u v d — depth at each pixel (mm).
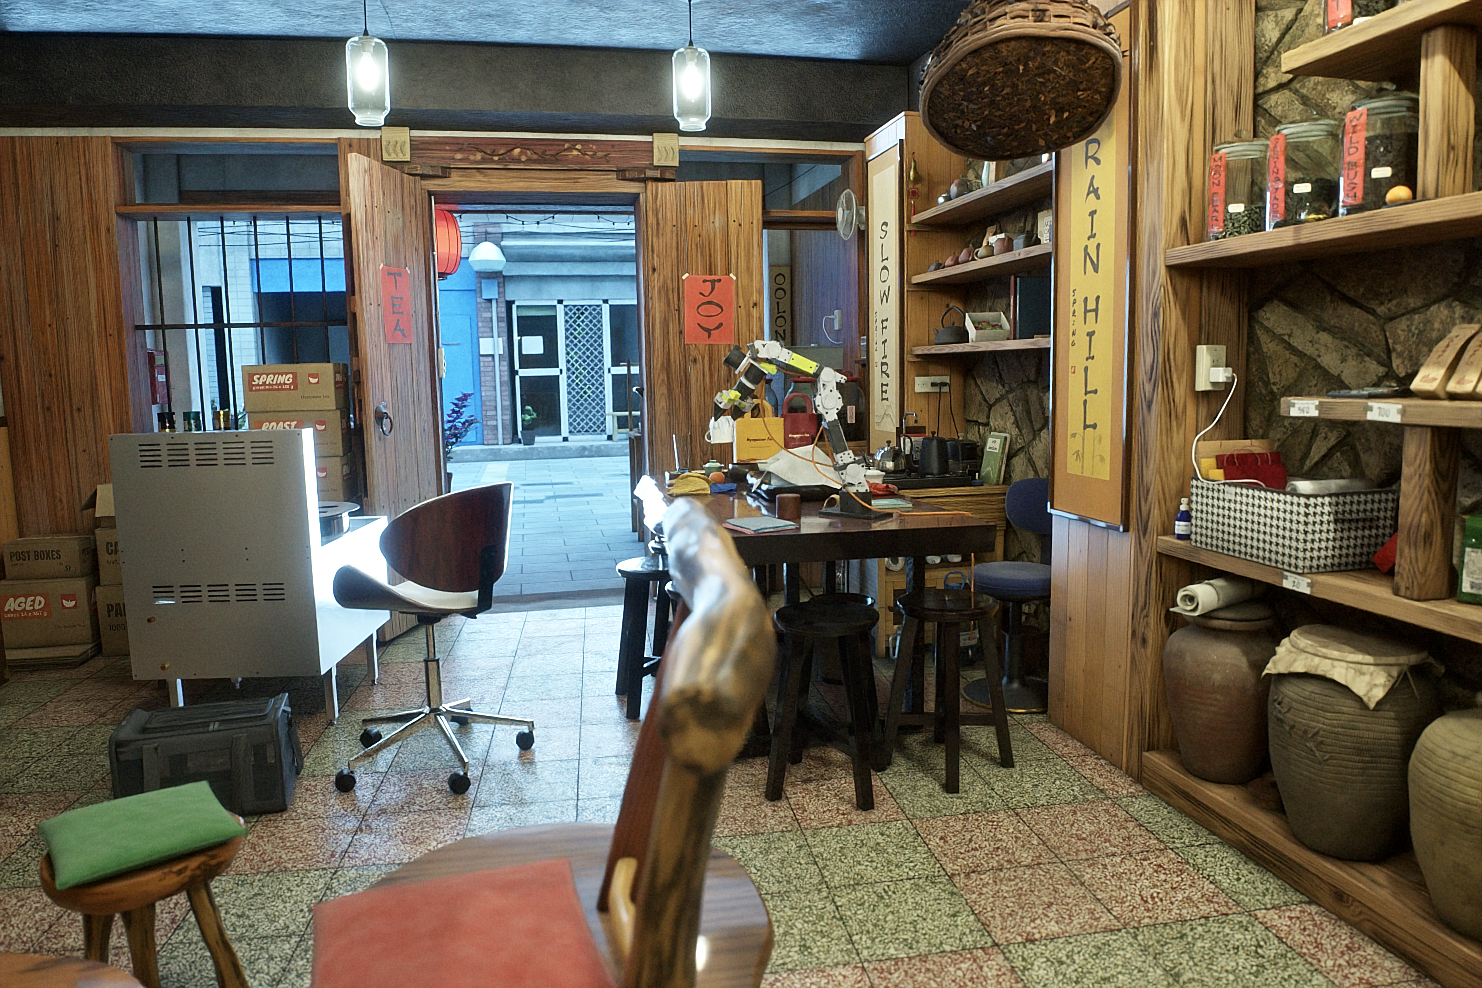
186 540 3091
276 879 2318
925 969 1932
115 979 1224
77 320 4433
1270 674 2389
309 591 3134
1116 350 2789
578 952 1147
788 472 3500
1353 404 1981
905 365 4404
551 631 4583
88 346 4457
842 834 2518
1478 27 1795
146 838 1626
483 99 4356
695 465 5057
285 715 2812
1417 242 2061
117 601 4219
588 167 4797
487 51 4335
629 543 6917
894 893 2224
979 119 2693
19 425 4429
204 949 2021
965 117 2689
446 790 2828
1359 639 2102
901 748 3086
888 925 2093
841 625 2625
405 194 4495
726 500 3463
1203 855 2347
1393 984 1812
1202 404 2644
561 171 4803
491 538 2910
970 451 4259
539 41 4311
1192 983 1852
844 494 3037
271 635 3145
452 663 4094
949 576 4091
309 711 3516
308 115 4330
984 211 3994
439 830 2575
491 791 2818
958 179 3936
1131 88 2625
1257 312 2627
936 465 4109
